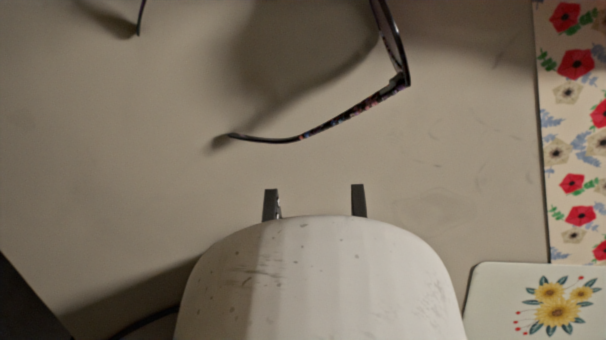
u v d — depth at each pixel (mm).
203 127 378
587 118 356
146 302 487
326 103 362
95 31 341
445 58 339
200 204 418
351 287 114
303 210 416
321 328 106
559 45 329
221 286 123
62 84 364
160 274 465
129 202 420
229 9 328
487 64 340
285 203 413
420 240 137
